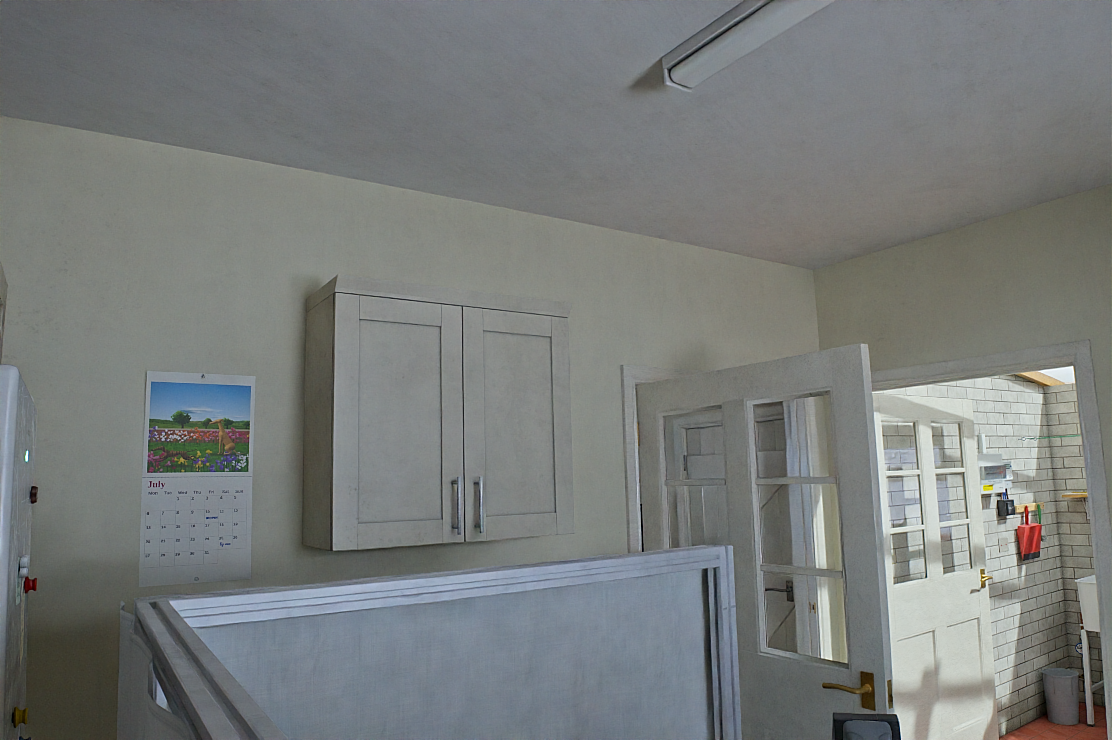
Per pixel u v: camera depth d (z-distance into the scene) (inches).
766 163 97.84
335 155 91.77
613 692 56.57
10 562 37.32
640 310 123.78
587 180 102.27
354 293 84.36
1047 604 188.25
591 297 118.52
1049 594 189.49
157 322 83.69
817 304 149.45
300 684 43.88
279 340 91.06
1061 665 188.88
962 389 177.31
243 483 86.42
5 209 76.64
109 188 82.62
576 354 115.41
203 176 88.54
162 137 84.78
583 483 112.90
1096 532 104.64
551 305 98.27
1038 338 113.60
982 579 156.24
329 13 63.37
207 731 18.25
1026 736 167.30
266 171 92.85
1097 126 87.33
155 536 80.54
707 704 61.43
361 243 98.60
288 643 43.95
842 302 144.51
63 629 74.61
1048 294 112.64
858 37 68.93
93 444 78.54
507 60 71.91
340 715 45.38
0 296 69.23
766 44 70.05
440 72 73.67
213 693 22.59
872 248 136.83
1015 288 116.95
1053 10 64.29
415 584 46.70
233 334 88.15
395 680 47.66
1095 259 107.16
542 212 114.23
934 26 67.08
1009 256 117.98
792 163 97.97
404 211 102.66
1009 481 180.92
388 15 64.05
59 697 73.50
